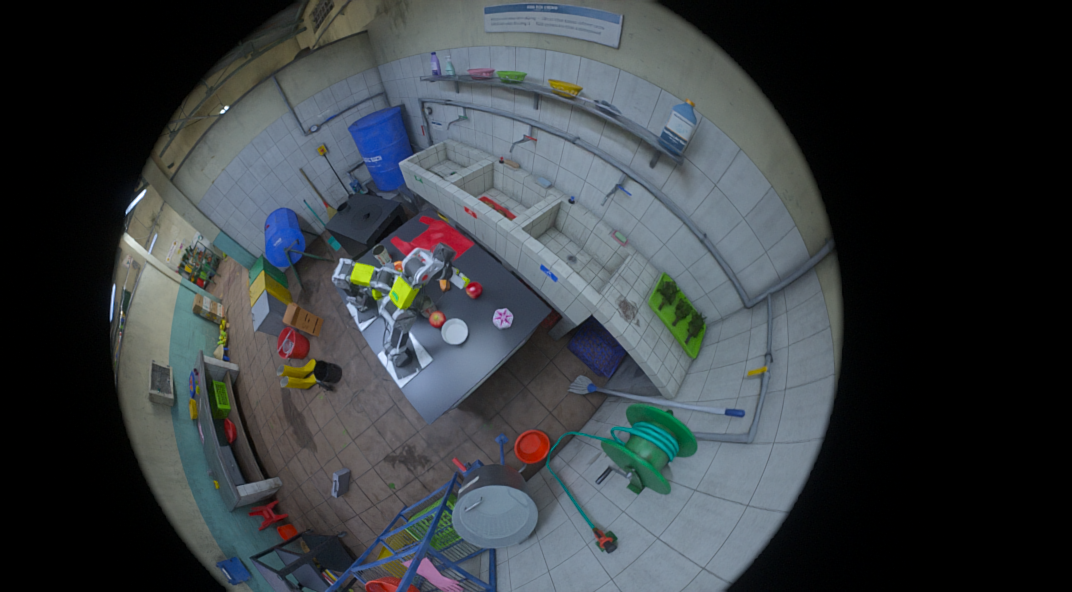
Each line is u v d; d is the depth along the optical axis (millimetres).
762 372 232
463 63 706
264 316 1390
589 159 860
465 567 686
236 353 1883
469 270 1086
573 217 1211
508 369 1680
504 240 1206
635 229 956
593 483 802
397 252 1157
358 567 440
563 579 328
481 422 1557
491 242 1348
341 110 1221
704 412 495
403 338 755
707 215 501
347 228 1583
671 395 770
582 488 833
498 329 981
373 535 1195
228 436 1173
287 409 1625
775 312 250
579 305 1056
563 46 333
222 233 1055
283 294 1861
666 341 856
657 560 161
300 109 879
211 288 2544
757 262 334
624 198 875
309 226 2126
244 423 1542
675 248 789
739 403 320
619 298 948
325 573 769
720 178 322
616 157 723
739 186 251
